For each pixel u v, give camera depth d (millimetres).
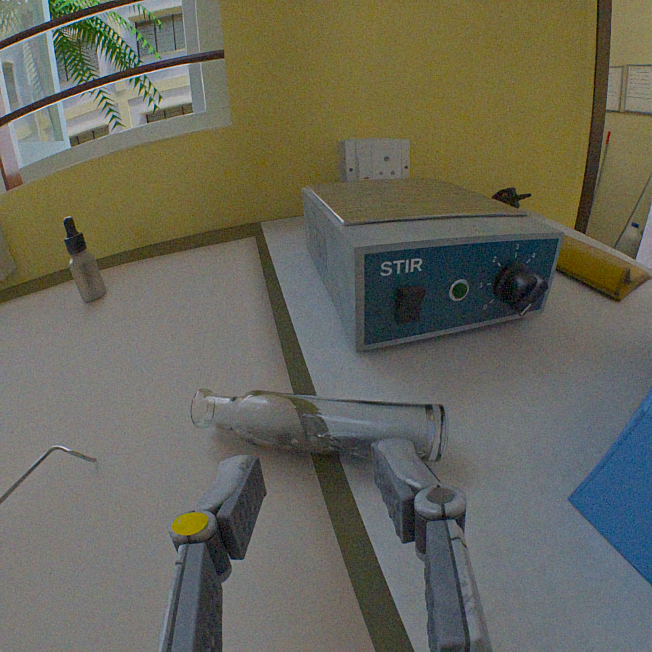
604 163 2201
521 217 199
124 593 83
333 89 392
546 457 124
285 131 412
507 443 135
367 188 264
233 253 365
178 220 439
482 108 451
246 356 206
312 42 345
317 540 108
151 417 163
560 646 57
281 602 87
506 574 85
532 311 206
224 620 80
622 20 1343
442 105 437
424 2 330
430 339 208
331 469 136
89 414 163
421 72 399
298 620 81
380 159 425
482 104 446
